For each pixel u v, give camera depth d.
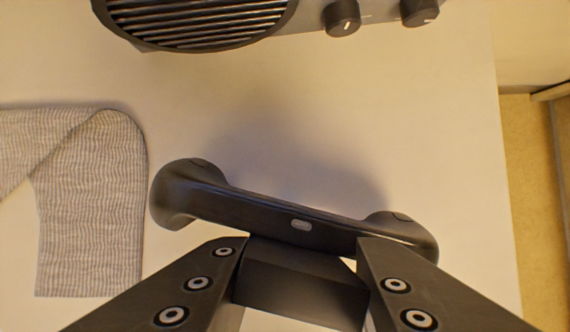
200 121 0.218
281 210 0.142
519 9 0.496
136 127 0.211
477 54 0.234
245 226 0.141
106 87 0.216
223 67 0.222
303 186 0.218
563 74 0.850
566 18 0.534
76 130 0.210
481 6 0.237
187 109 0.218
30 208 0.206
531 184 0.999
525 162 1.005
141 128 0.215
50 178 0.206
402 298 0.085
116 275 0.203
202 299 0.085
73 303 0.203
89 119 0.202
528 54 0.690
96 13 0.149
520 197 0.994
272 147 0.219
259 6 0.176
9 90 0.212
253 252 0.108
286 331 0.209
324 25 0.196
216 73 0.221
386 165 0.222
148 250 0.208
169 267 0.103
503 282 0.220
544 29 0.571
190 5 0.156
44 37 0.217
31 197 0.207
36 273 0.203
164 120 0.216
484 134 0.229
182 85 0.219
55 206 0.205
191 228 0.211
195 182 0.141
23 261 0.203
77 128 0.210
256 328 0.208
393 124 0.225
